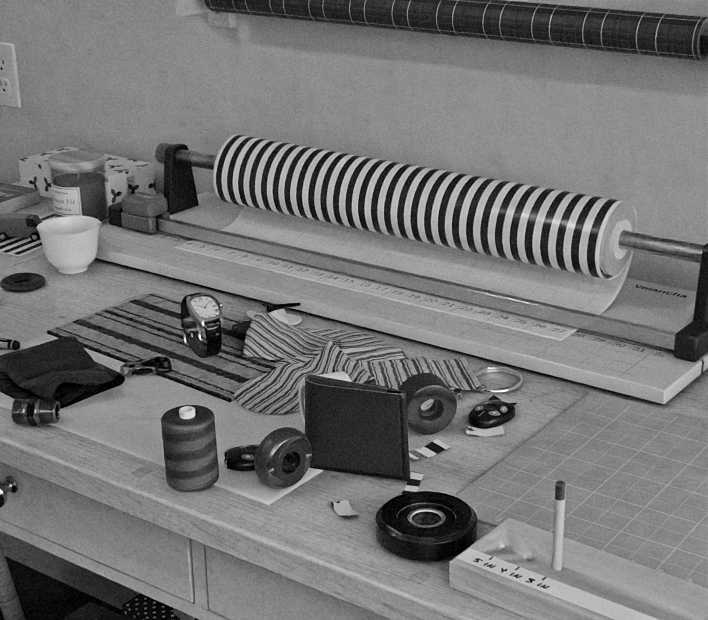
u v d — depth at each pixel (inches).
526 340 60.07
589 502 47.73
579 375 57.10
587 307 63.64
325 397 49.28
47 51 91.10
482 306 64.14
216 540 47.40
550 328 61.36
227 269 69.78
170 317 65.34
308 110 78.94
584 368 57.04
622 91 66.52
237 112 82.37
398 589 42.88
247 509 47.86
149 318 65.25
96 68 88.71
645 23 61.38
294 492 48.98
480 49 70.67
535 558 42.77
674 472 49.75
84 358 59.03
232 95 82.19
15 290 69.33
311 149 72.21
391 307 64.22
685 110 64.84
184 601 52.45
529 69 69.28
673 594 40.68
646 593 40.75
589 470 49.99
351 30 75.32
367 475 49.88
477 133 72.37
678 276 67.76
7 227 77.49
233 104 82.37
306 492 48.97
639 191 67.62
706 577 43.05
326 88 77.64
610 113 67.28
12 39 92.89
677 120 65.24
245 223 76.50
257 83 80.68
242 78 81.28
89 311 66.75
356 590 43.86
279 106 80.19
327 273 68.93
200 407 49.50
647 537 45.42
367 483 49.54
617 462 50.56
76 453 52.18
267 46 79.34
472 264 68.49
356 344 61.91
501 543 43.61
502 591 41.57
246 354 60.17
